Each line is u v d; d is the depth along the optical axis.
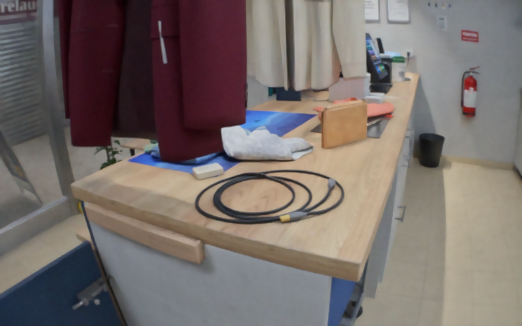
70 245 2.028
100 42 0.624
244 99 0.569
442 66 2.980
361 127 0.963
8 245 1.858
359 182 0.687
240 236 0.517
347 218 0.550
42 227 2.170
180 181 0.735
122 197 0.662
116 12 0.618
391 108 1.284
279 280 0.509
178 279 0.636
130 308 0.806
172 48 0.494
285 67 1.362
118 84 0.673
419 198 2.516
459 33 2.780
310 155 0.863
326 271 0.462
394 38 3.121
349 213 0.565
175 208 0.611
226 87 0.522
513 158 2.856
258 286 0.536
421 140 3.101
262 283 0.529
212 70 0.495
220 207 0.597
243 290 0.556
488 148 2.981
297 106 1.509
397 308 1.431
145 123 0.679
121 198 0.657
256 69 1.440
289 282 0.501
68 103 0.671
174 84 0.506
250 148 0.834
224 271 0.561
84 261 0.720
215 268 0.570
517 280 1.394
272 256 0.499
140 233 0.607
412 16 2.956
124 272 0.741
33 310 0.564
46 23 1.960
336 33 1.240
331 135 0.899
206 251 0.565
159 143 0.537
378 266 1.458
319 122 1.201
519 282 1.374
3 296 0.497
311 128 1.124
